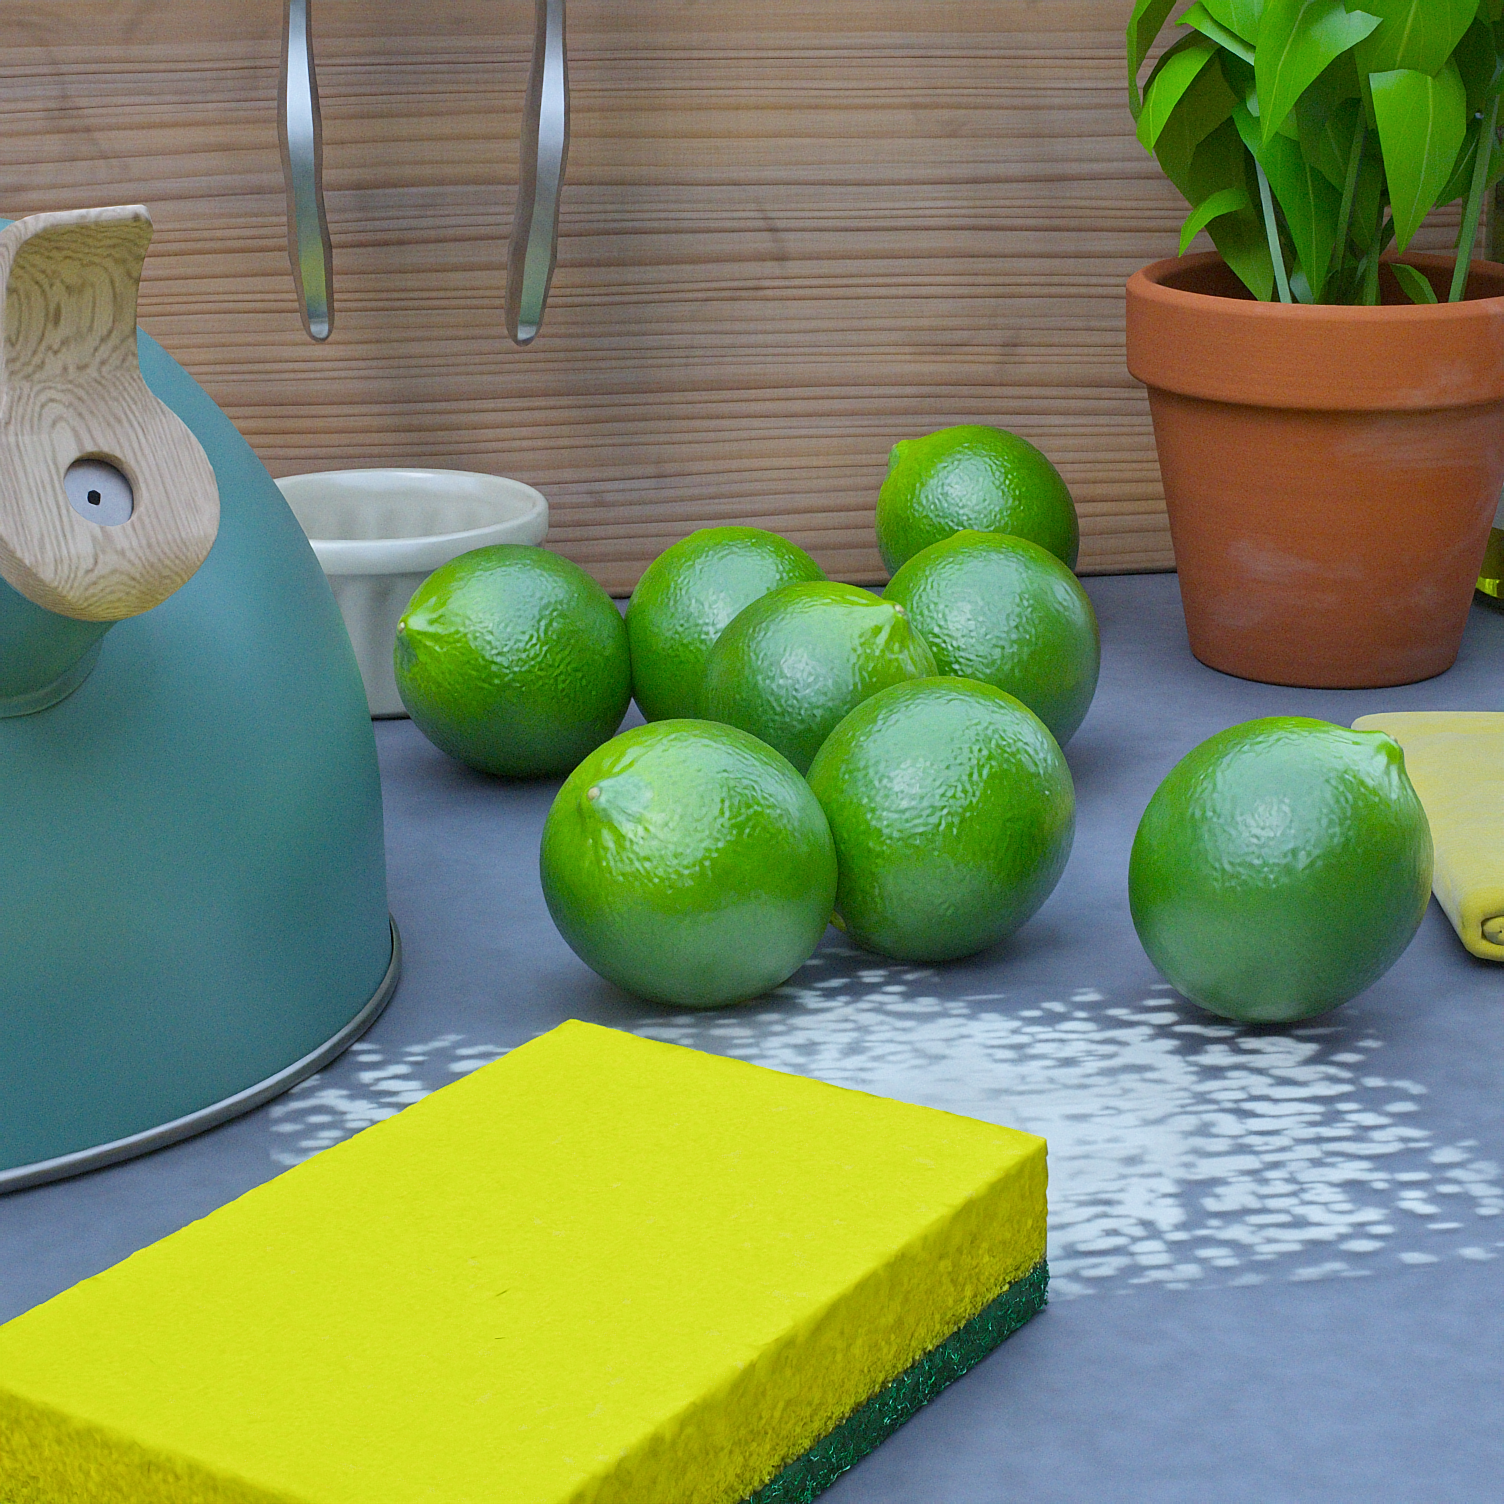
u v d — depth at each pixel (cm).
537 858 67.6
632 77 85.2
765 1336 40.4
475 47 84.3
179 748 52.6
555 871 57.5
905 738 59.5
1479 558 80.3
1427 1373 45.2
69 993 51.3
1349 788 55.2
